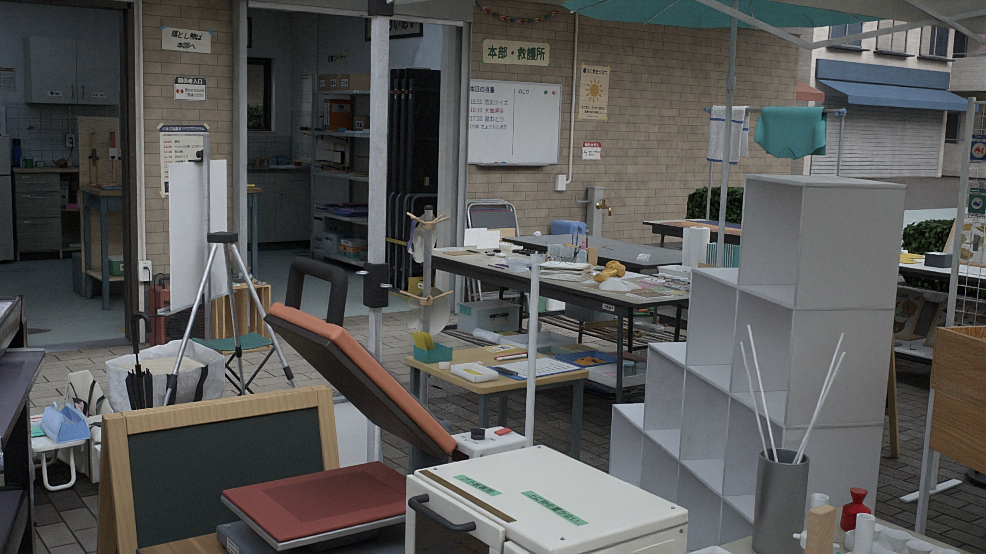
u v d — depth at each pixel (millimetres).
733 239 6512
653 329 5486
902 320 5970
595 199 7977
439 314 3365
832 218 2572
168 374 3958
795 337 2602
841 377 2651
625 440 3953
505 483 1418
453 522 1357
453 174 7299
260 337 4646
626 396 4307
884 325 2656
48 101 9205
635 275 4833
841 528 1839
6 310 1797
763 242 2892
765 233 2889
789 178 2702
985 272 5366
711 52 8671
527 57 7538
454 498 1374
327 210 9486
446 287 7444
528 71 7563
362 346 1604
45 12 9383
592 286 4478
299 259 1609
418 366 2904
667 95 8437
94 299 7483
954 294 3881
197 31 6076
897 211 2611
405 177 8123
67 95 9294
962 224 3845
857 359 2653
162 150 6055
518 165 7544
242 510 1580
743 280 2897
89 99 9413
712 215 7702
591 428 4729
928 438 2759
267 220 10356
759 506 1711
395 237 8206
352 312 7318
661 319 7259
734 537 3024
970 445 2600
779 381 2975
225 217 3962
